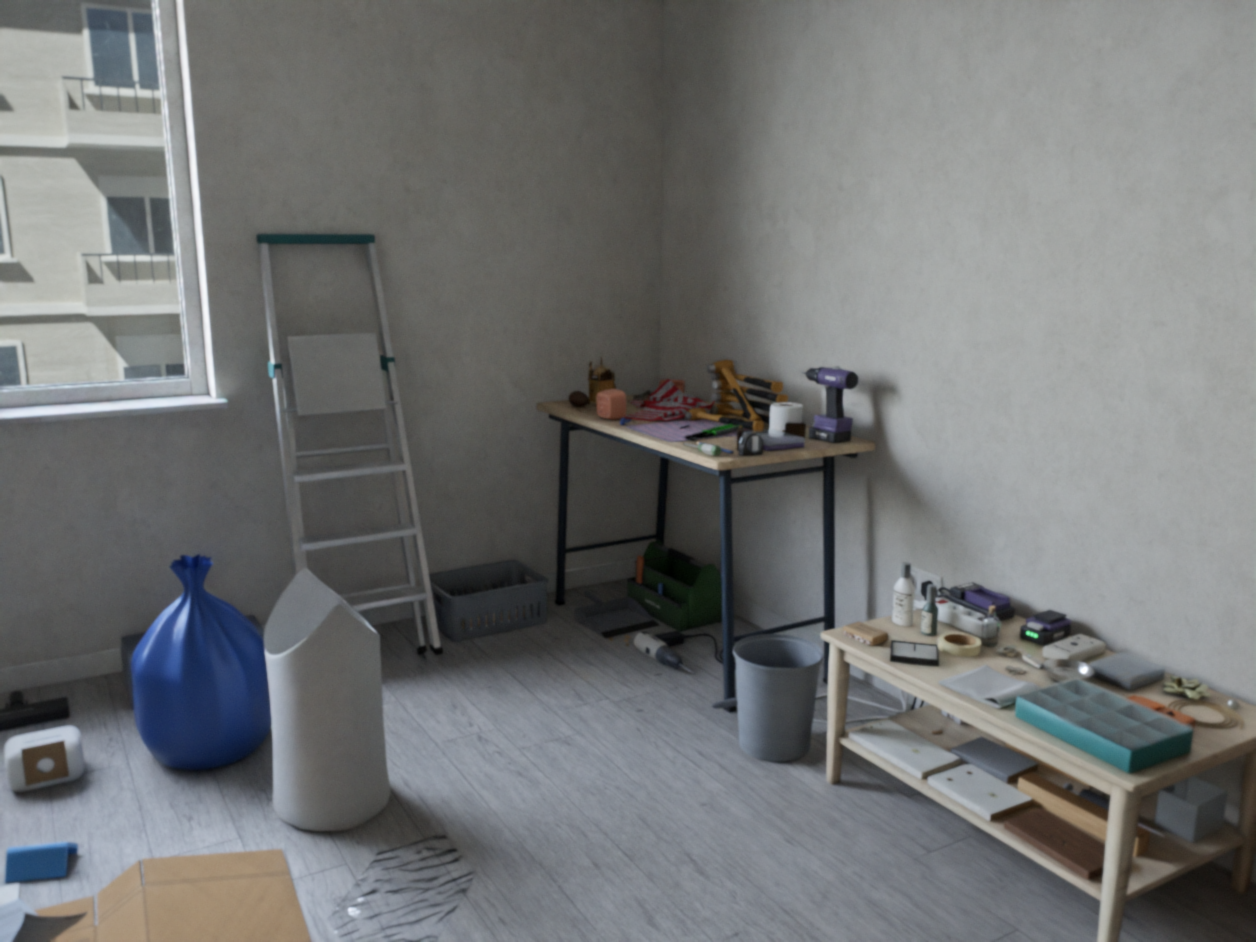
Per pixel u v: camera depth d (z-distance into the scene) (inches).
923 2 115.71
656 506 176.09
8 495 127.37
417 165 144.51
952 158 114.63
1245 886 92.26
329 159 138.48
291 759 99.90
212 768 112.99
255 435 140.71
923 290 120.32
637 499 173.87
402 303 147.28
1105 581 104.02
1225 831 92.05
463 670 138.48
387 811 104.80
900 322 123.95
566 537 168.40
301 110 135.53
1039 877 94.58
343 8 135.66
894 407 126.33
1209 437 93.34
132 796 107.33
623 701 129.58
